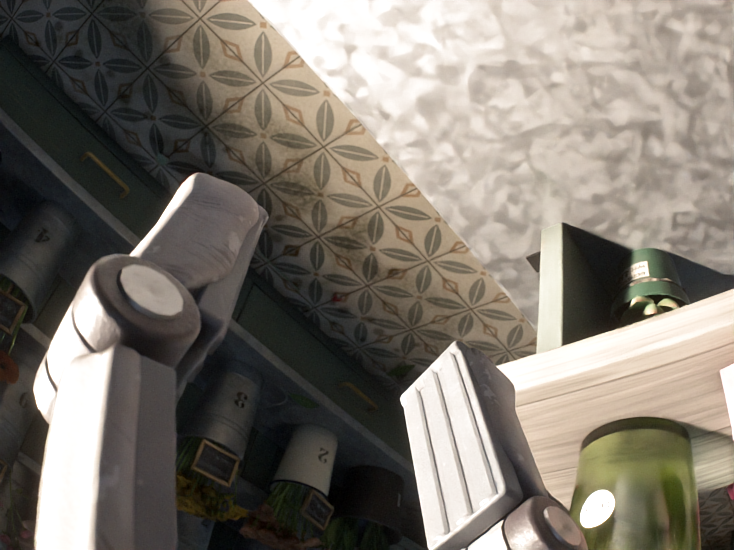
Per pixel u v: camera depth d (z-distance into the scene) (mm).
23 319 1330
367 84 424
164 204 1565
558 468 436
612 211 454
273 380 1733
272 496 1875
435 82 411
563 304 416
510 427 88
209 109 1371
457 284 1615
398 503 1938
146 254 64
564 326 404
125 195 1455
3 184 1378
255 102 1334
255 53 1240
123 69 1327
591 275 489
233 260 74
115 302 51
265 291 1753
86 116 1442
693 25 326
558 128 414
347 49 406
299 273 1717
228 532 2018
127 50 1285
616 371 342
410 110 432
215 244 72
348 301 1759
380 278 1662
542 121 414
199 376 1814
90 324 52
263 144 1416
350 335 1871
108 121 1453
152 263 60
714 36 325
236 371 1674
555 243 461
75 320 53
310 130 1361
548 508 74
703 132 382
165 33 1237
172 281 60
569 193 452
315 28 399
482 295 1625
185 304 59
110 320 51
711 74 347
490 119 423
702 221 437
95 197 1402
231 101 1344
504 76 395
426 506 85
